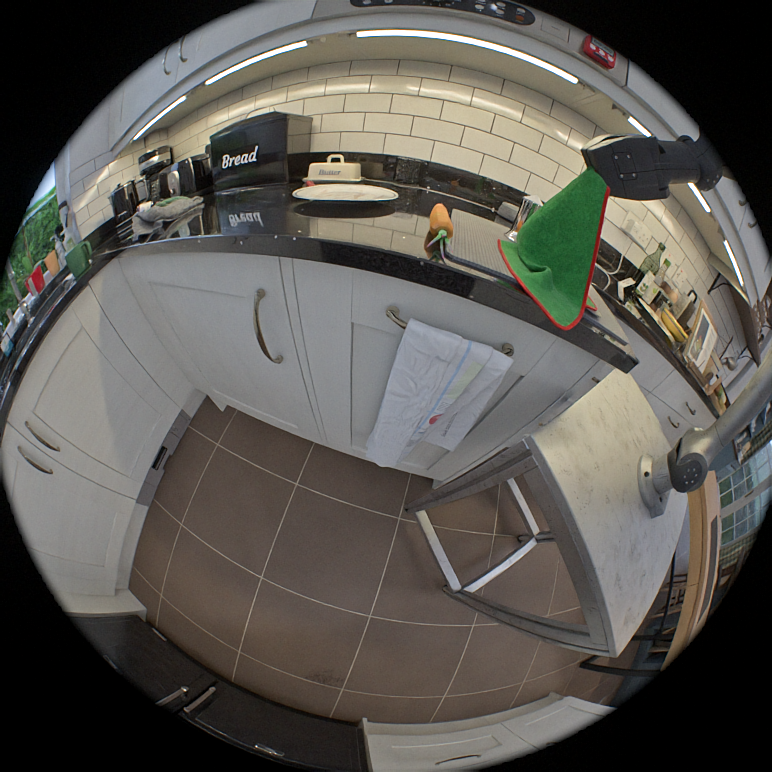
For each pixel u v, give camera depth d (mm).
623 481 205
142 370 539
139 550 437
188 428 889
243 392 695
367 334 350
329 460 953
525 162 406
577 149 288
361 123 423
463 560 753
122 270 363
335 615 562
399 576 698
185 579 469
